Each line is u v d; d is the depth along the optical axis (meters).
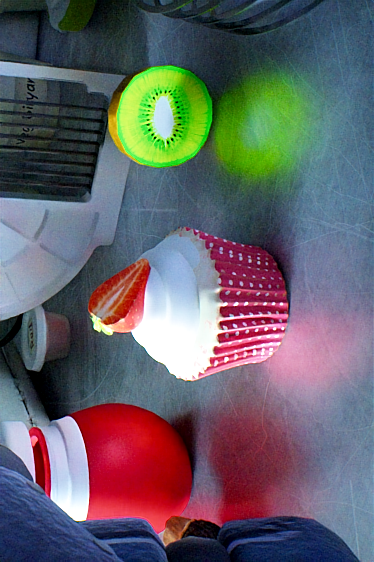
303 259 0.253
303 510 0.243
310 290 0.247
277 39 0.276
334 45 0.240
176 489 0.316
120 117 0.320
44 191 0.662
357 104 0.227
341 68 0.236
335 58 0.239
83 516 0.312
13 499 0.054
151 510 0.309
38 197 0.445
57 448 0.322
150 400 0.386
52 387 0.596
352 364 0.223
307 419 0.244
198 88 0.323
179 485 0.318
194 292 0.253
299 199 0.257
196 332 0.254
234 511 0.290
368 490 0.211
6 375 0.626
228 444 0.298
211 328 0.247
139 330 0.268
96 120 0.428
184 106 0.324
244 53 0.302
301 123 0.258
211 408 0.316
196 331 0.254
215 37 0.330
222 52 0.322
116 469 0.311
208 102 0.326
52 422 0.348
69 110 0.587
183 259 0.264
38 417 0.555
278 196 0.271
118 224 0.453
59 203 0.443
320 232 0.243
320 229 0.244
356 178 0.226
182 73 0.320
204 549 0.075
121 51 0.463
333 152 0.238
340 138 0.235
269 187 0.278
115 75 0.410
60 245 0.467
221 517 0.300
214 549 0.075
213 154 0.327
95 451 0.316
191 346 0.257
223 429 0.304
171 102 0.322
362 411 0.216
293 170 0.262
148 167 0.407
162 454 0.319
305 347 0.248
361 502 0.214
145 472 0.311
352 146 0.228
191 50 0.356
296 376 0.253
